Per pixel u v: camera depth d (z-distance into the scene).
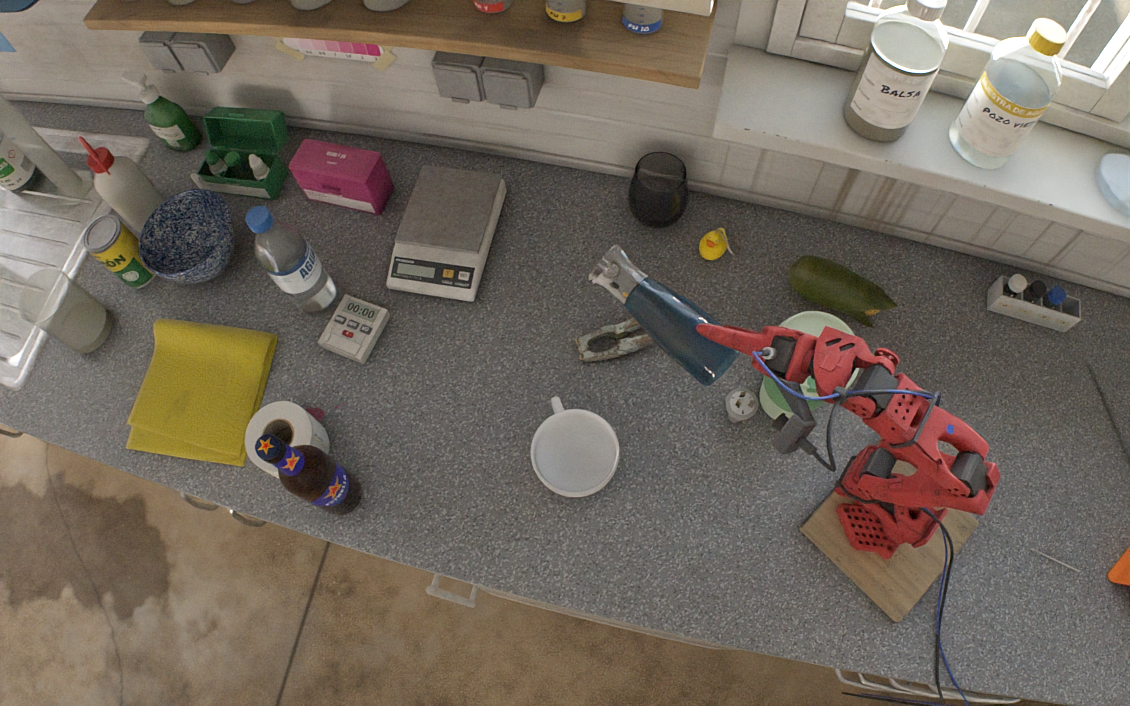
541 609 1.682
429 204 0.998
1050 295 0.888
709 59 0.799
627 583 0.836
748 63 0.750
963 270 0.975
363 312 0.966
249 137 1.077
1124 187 0.676
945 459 0.672
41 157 1.153
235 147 1.056
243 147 1.055
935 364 0.922
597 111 0.936
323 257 1.027
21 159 1.088
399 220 1.044
